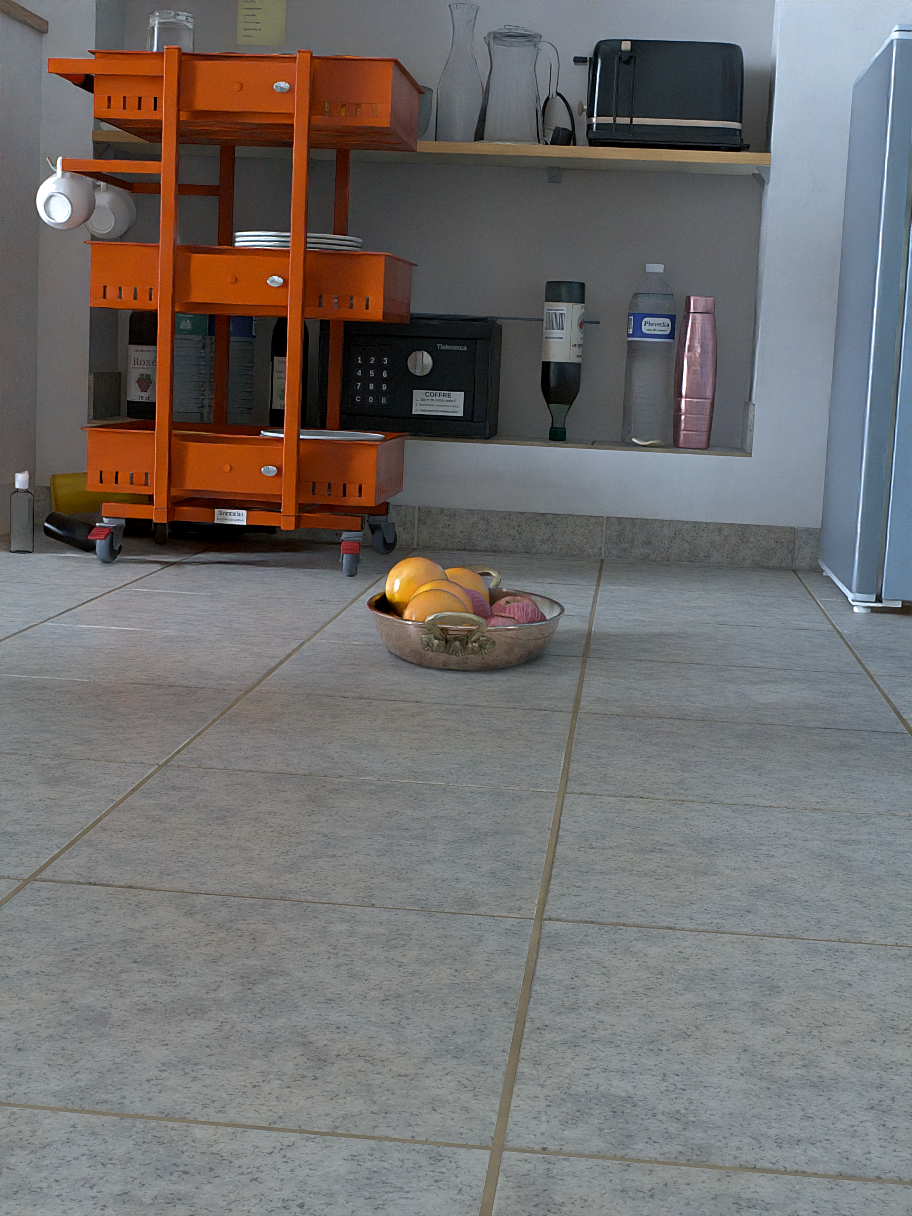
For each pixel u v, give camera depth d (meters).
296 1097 0.847
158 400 2.715
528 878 1.218
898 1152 0.815
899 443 2.570
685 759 1.604
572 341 3.171
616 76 3.038
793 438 3.105
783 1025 0.968
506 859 1.262
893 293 2.542
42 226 3.188
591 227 3.267
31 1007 0.943
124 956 1.028
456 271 3.303
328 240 2.763
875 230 2.562
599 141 3.072
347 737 1.630
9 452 3.107
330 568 2.850
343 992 0.988
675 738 1.690
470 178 3.276
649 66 3.040
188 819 1.328
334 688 1.859
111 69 2.660
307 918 1.112
